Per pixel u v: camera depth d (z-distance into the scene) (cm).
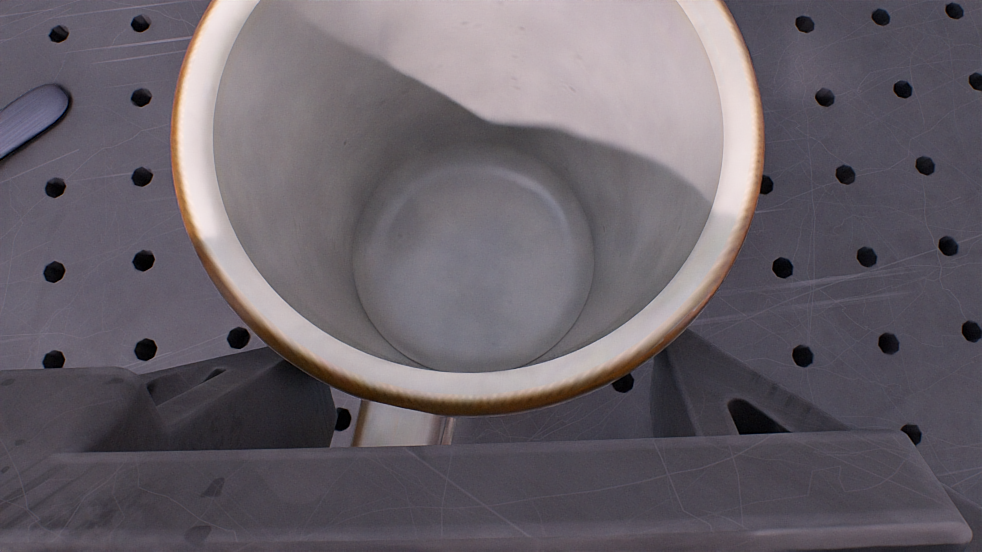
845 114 19.1
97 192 18.2
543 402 8.0
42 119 18.3
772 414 7.7
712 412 7.8
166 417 5.8
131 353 17.3
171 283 17.7
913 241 18.3
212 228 8.3
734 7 19.8
